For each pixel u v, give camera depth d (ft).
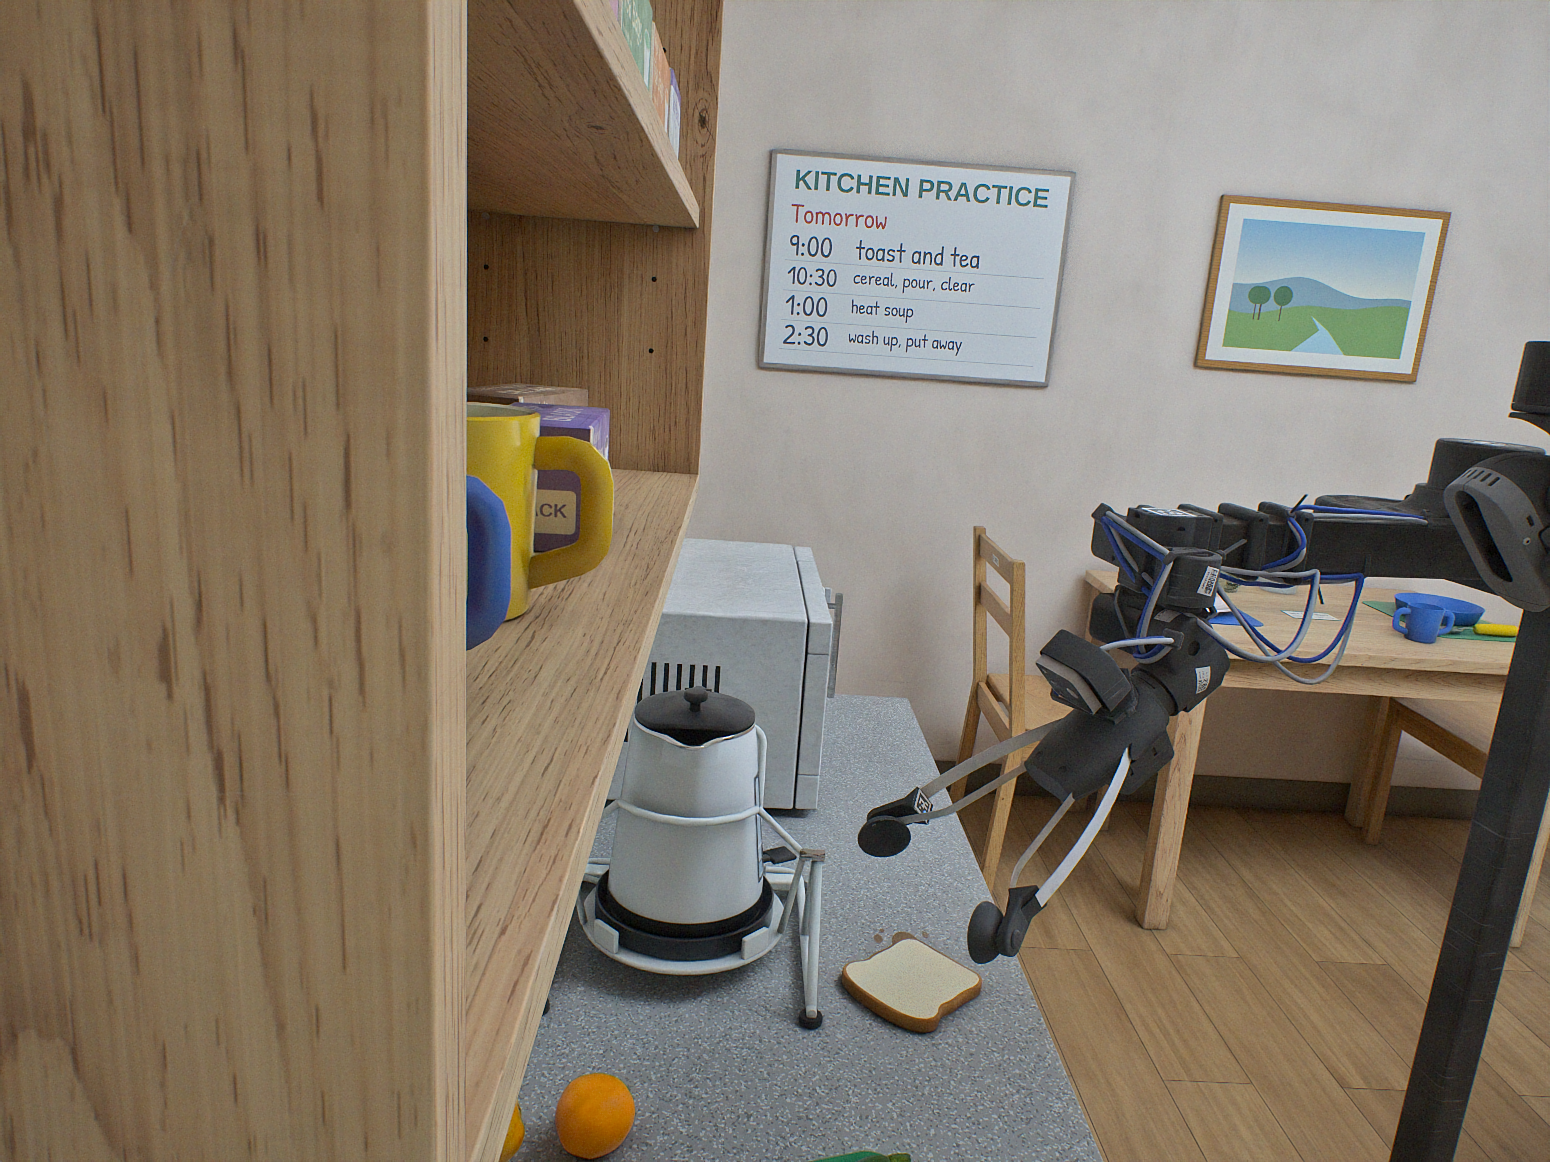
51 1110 0.507
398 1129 0.514
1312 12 9.322
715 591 4.685
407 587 0.451
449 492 0.469
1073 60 9.366
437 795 0.480
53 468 0.435
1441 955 3.258
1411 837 10.678
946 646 10.620
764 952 3.396
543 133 1.633
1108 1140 6.306
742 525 10.277
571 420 2.161
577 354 3.248
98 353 0.425
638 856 3.328
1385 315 9.898
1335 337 9.934
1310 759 11.010
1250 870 9.750
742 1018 3.230
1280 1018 7.592
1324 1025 7.548
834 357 9.863
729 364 9.913
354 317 0.424
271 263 0.419
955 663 10.665
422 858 0.481
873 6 9.223
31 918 0.483
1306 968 8.240
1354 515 2.821
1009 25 9.286
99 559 0.445
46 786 0.468
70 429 0.432
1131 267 9.796
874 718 5.806
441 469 0.454
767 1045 3.117
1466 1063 3.244
